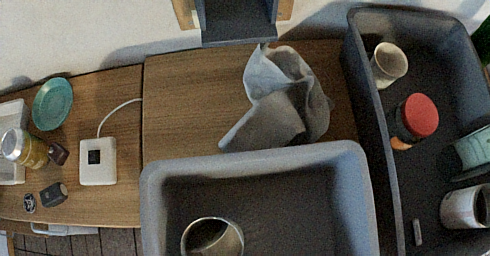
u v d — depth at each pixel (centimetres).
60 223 44.3
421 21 42.6
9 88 51.9
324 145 33.6
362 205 32.1
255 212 43.3
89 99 51.9
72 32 40.9
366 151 43.4
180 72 51.1
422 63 51.5
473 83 41.2
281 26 49.4
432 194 43.4
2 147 37.3
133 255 122.7
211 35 34.8
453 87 47.5
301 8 44.7
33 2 31.0
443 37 46.9
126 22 42.2
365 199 31.6
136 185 46.9
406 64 43.2
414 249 40.5
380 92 49.3
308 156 34.2
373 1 42.9
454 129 47.1
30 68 47.2
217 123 48.1
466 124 44.4
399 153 45.8
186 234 33.5
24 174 46.3
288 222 42.8
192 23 42.6
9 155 36.6
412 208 42.8
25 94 52.7
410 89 49.6
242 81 50.4
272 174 42.0
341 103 49.2
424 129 36.1
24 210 44.6
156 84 50.4
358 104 44.7
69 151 48.6
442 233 41.0
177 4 37.9
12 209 44.5
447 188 43.6
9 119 50.4
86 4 35.7
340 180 38.9
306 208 43.4
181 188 43.9
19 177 44.1
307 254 41.2
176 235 39.2
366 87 40.1
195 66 51.4
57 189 42.9
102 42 45.9
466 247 32.9
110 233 125.6
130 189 46.7
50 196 42.5
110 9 38.3
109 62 52.6
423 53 52.2
